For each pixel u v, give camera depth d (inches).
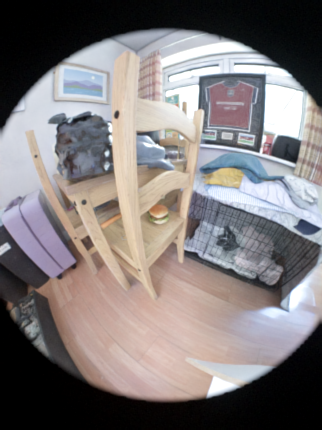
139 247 12.67
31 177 20.76
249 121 26.51
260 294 21.90
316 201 11.99
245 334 14.18
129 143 6.50
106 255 16.78
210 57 18.33
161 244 18.33
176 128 10.56
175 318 19.93
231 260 30.57
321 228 9.22
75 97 20.44
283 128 61.09
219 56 16.57
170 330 17.50
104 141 8.86
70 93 18.15
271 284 22.08
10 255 11.42
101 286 25.35
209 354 12.16
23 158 16.32
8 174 13.42
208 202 47.48
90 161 8.88
